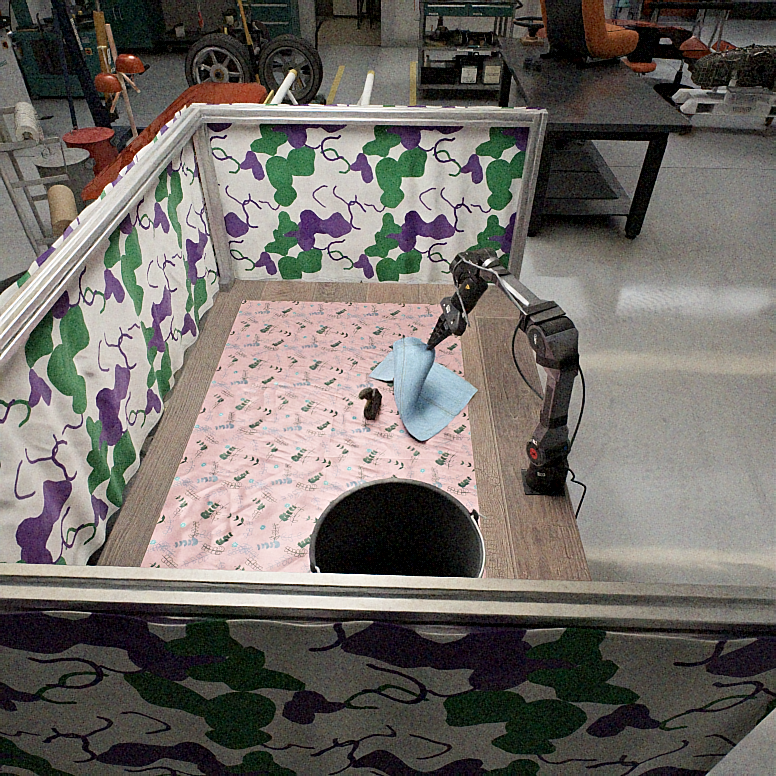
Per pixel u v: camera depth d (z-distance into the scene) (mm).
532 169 1844
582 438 2574
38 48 6039
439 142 1840
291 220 2032
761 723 1713
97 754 809
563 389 1249
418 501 1135
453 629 581
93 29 6080
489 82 6254
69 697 686
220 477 1466
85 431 1240
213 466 1493
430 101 6324
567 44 4358
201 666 608
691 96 5512
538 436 1331
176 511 1388
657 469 2442
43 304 1005
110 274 1340
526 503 1410
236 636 576
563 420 1305
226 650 593
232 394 1698
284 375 1763
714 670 582
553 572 1271
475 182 1925
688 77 7110
